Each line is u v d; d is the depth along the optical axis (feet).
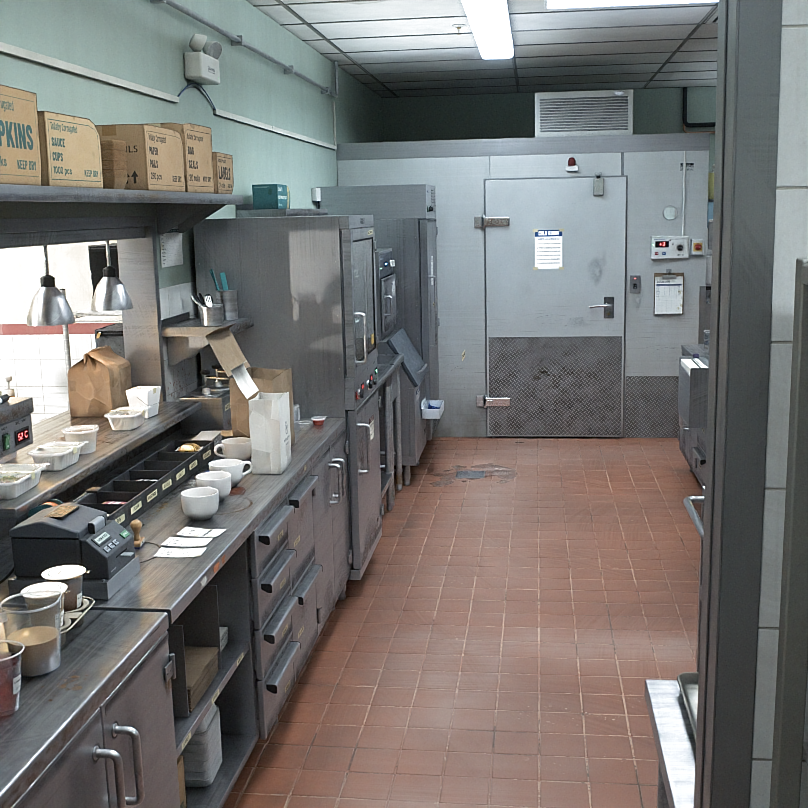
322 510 13.748
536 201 26.151
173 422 13.096
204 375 14.515
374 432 17.209
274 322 15.340
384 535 19.382
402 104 34.541
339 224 14.958
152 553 9.363
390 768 11.234
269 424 12.041
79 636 7.523
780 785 3.393
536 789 10.749
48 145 9.087
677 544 18.460
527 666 13.672
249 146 18.586
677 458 24.748
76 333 18.415
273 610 11.215
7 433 8.401
